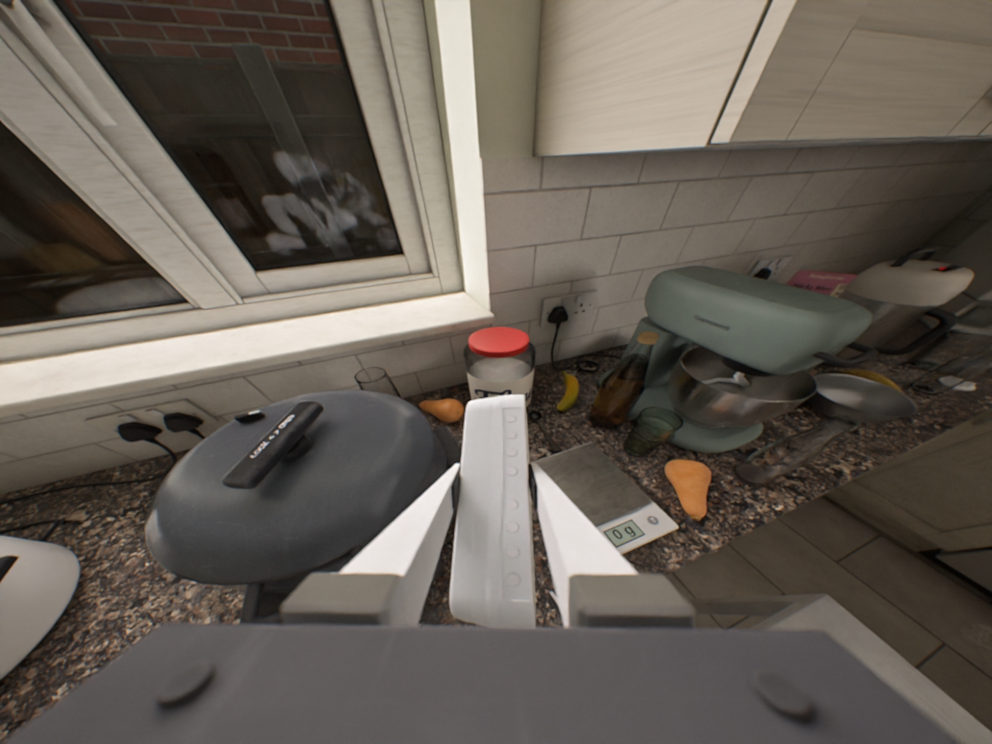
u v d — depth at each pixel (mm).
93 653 361
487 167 426
